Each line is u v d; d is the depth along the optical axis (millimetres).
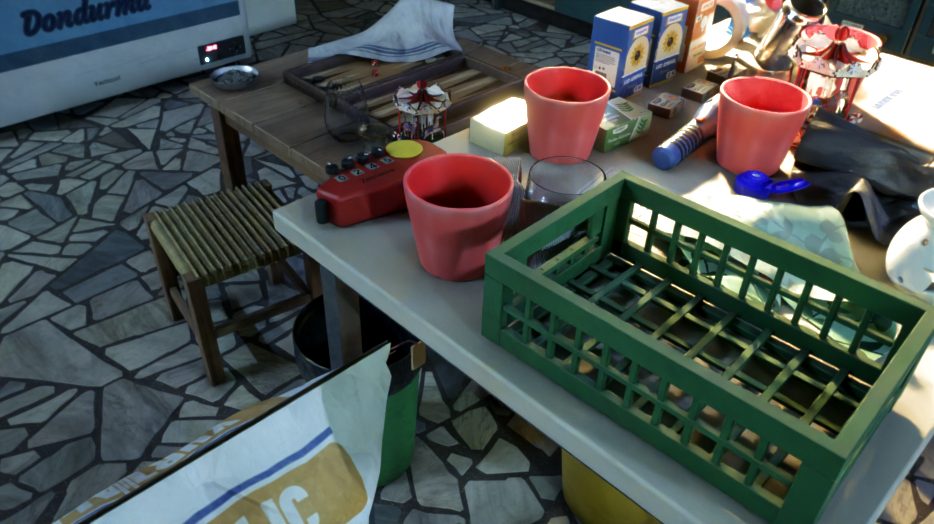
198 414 1586
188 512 730
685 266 776
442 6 2007
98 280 1941
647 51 1088
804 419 594
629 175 727
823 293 731
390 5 3769
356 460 823
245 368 1699
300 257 2045
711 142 1005
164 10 2710
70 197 2258
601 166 944
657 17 1084
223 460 758
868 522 536
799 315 656
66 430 1542
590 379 604
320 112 1636
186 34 2809
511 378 642
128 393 1629
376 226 823
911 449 590
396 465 1434
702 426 531
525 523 1394
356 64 1842
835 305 628
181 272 1515
